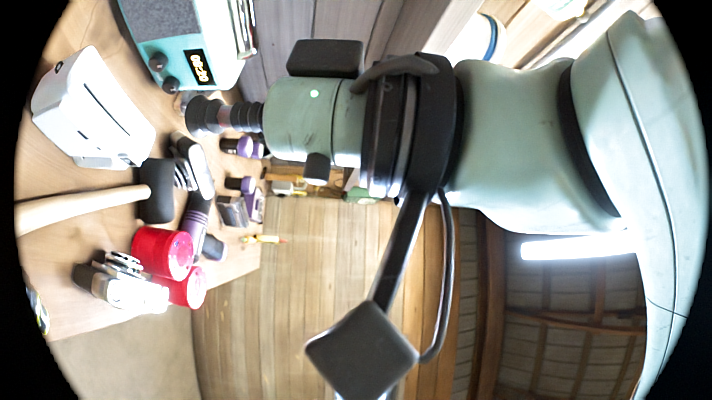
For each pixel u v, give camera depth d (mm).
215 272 556
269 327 1721
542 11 288
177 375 1098
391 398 1862
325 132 82
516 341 2197
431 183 73
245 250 858
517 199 72
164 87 223
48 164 69
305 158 95
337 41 93
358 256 2062
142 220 240
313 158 89
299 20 401
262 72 557
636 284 1065
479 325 2342
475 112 62
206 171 351
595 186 50
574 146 53
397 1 354
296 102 80
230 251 683
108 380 376
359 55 91
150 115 251
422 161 68
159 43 170
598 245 738
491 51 288
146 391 658
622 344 954
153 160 237
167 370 993
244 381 1516
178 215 370
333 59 89
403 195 80
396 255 65
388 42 447
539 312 1947
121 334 653
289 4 357
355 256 2056
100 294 111
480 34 272
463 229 2632
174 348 1180
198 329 1544
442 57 71
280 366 1646
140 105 221
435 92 62
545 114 58
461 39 279
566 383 1369
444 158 66
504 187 68
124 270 162
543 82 59
